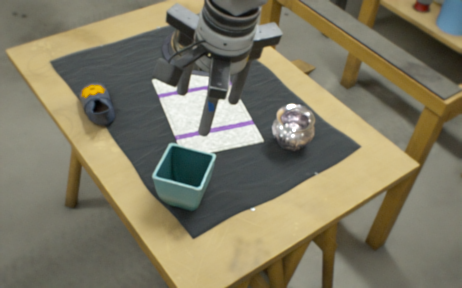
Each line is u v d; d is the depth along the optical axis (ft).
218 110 3.730
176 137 3.513
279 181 3.318
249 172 3.357
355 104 6.799
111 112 3.521
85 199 5.434
